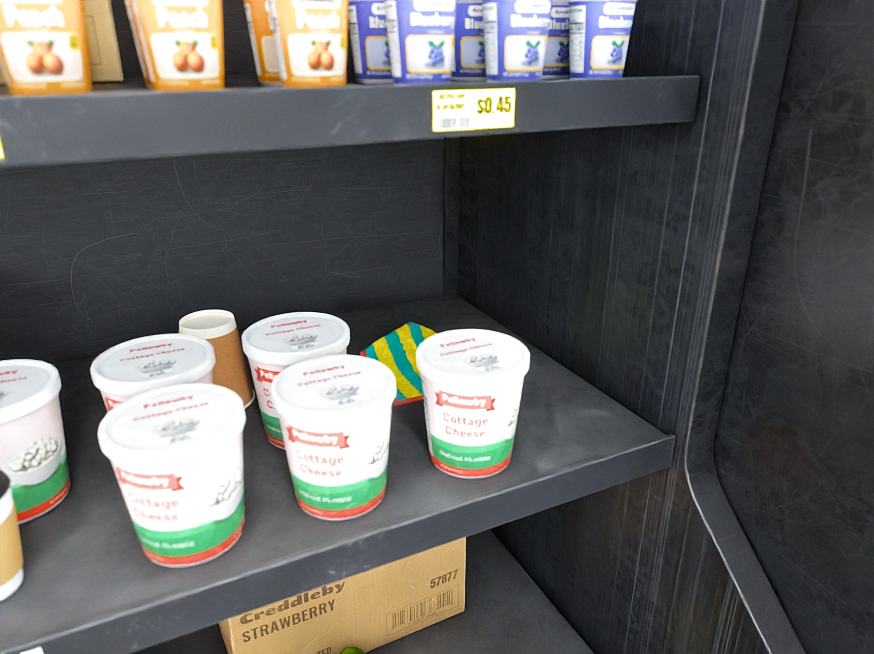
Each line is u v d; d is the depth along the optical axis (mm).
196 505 539
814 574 670
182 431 536
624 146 744
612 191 775
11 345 909
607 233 796
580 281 860
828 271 601
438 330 1033
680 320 713
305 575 577
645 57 694
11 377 625
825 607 665
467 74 650
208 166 940
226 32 891
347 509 614
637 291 766
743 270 675
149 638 529
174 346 688
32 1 409
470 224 1103
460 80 656
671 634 817
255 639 869
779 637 693
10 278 880
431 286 1175
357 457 591
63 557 576
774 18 575
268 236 1014
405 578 958
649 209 726
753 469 716
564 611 1043
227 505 565
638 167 730
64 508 637
